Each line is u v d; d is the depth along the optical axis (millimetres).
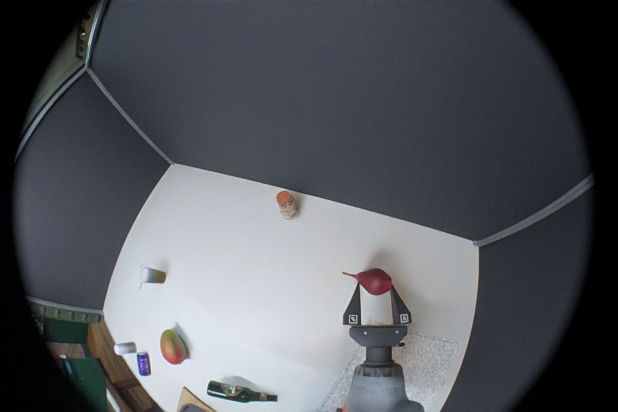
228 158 592
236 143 479
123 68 220
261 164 547
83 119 264
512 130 113
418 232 491
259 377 335
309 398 287
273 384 321
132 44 149
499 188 210
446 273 404
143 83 292
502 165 170
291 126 344
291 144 401
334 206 588
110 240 563
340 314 414
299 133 356
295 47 180
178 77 270
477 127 158
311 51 181
